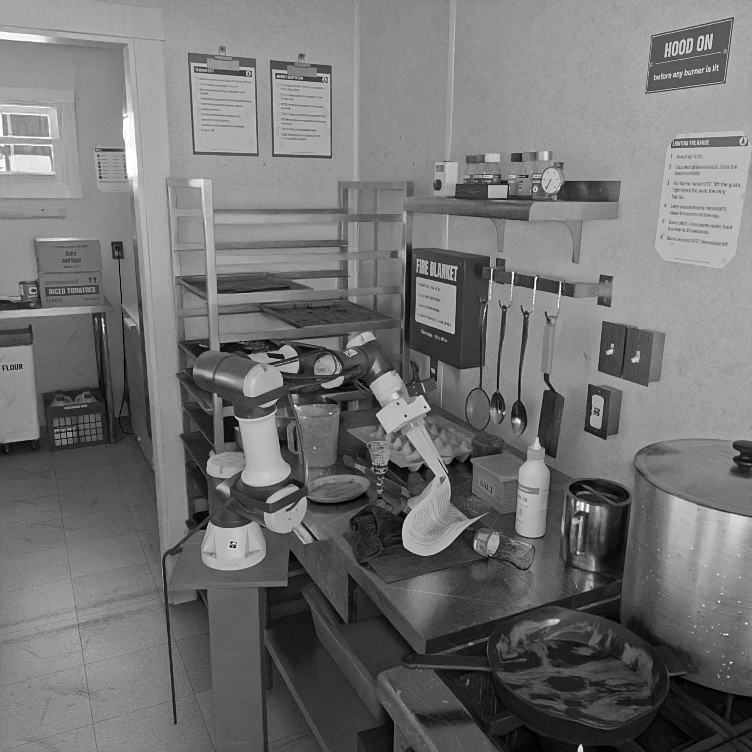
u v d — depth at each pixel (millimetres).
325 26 2522
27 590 2864
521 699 912
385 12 2383
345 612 1438
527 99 1786
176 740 2106
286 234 2640
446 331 2076
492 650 1026
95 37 2216
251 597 1423
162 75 2312
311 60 2529
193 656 2479
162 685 2335
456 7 2016
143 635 2590
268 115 2508
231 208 2528
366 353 1411
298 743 2101
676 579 1007
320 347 1396
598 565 1321
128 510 3570
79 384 4826
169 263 2462
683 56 1365
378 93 2487
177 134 2389
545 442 1740
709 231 1355
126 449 4380
